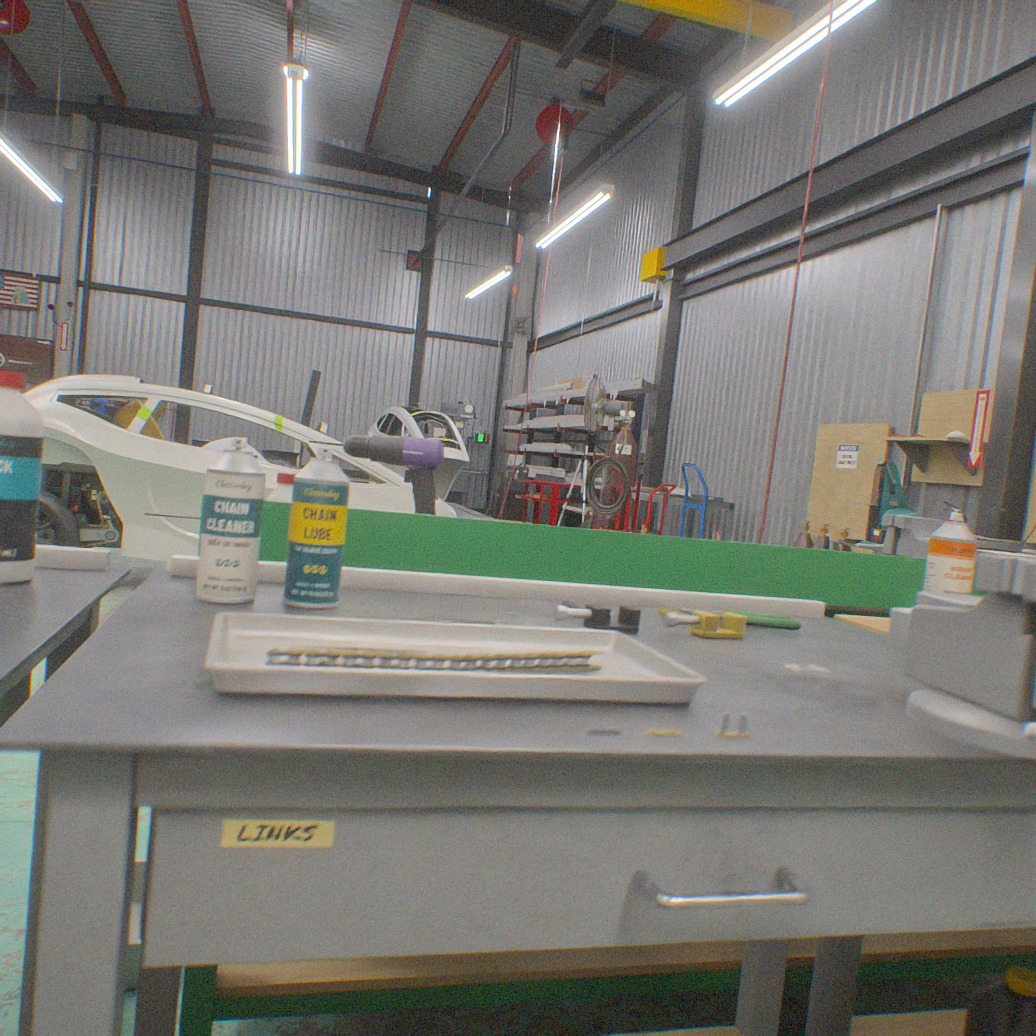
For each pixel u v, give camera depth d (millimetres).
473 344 15931
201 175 14447
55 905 575
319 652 752
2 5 9789
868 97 6896
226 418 14977
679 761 689
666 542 1515
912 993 1976
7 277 13809
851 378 6793
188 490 5549
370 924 645
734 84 5828
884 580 1636
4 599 916
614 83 10670
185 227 14549
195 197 14452
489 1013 1744
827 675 978
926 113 5865
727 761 661
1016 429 5036
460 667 791
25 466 993
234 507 1009
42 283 14064
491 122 13068
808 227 7571
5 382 989
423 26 10618
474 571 1432
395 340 15590
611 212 12512
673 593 1352
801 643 1166
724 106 6087
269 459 10027
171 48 12221
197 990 1407
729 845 717
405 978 1500
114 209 14234
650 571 1512
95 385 5401
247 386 14997
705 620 1125
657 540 1511
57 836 572
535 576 1460
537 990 1566
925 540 2312
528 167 14478
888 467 5523
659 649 1023
